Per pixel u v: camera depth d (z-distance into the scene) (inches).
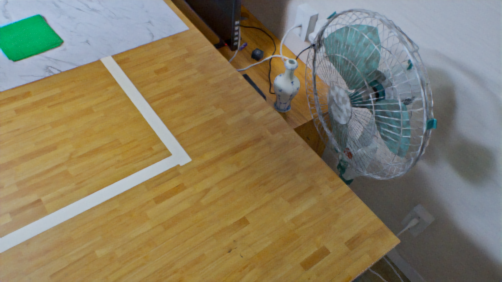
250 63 66.68
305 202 35.52
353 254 33.05
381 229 34.69
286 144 39.24
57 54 43.39
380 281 69.33
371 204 69.98
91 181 34.68
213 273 30.95
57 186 34.10
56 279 29.65
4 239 31.04
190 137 38.57
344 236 33.93
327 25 43.50
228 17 61.53
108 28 46.78
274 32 71.69
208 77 43.74
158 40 46.52
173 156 37.04
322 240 33.50
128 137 37.85
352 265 32.48
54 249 30.92
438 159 53.54
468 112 46.98
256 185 36.07
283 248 32.73
